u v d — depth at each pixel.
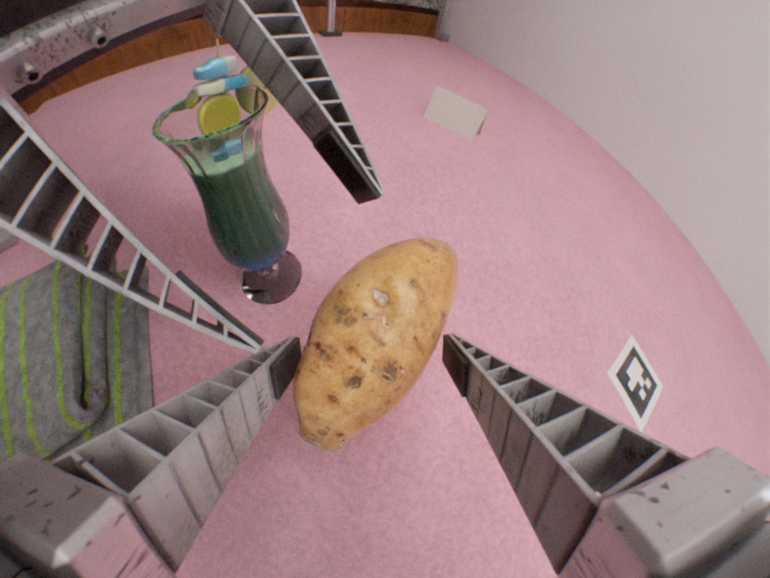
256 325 0.175
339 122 0.092
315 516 0.122
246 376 0.072
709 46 0.202
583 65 0.424
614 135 0.444
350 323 0.090
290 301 0.188
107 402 0.116
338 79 0.396
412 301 0.094
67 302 0.122
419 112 0.362
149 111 0.302
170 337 0.158
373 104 0.355
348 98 0.357
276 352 0.092
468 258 0.232
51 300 0.119
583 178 0.364
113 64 0.459
